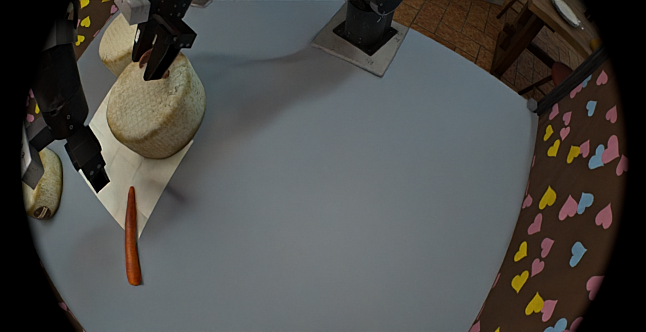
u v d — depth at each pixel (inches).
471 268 14.73
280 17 20.05
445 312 13.96
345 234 15.47
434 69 18.73
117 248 14.72
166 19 10.63
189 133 16.02
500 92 18.38
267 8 20.41
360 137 17.13
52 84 5.00
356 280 14.70
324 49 18.74
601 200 7.59
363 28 16.84
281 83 18.20
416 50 19.20
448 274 14.68
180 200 15.89
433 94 18.10
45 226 14.58
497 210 15.77
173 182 16.21
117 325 12.89
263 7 20.46
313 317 14.04
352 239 15.39
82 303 12.97
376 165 16.63
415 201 16.01
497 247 15.05
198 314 13.82
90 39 20.35
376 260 15.03
